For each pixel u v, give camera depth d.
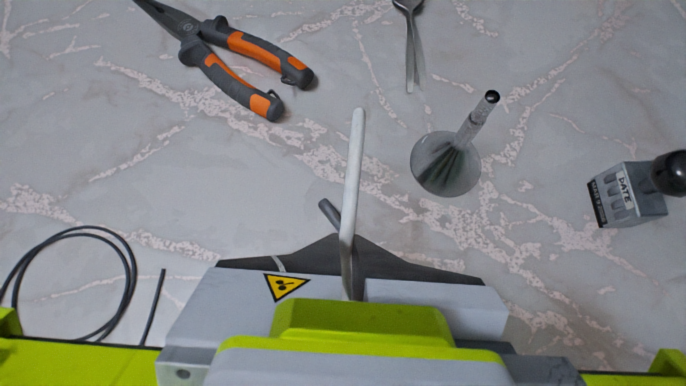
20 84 0.340
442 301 0.095
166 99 0.338
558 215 0.311
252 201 0.308
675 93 0.356
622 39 0.376
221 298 0.088
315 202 0.309
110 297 0.279
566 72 0.360
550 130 0.338
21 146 0.319
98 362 0.080
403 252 0.297
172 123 0.330
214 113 0.335
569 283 0.292
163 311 0.277
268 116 0.313
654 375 0.097
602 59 0.367
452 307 0.093
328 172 0.318
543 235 0.305
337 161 0.322
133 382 0.076
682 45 0.377
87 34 0.361
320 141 0.328
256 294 0.091
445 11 0.382
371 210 0.308
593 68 0.363
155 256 0.291
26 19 0.366
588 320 0.283
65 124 0.327
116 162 0.316
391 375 0.059
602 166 0.327
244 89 0.316
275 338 0.064
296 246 0.296
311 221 0.304
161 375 0.071
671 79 0.361
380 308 0.071
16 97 0.336
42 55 0.352
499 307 0.095
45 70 0.346
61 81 0.342
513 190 0.317
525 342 0.276
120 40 0.359
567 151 0.331
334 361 0.060
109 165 0.315
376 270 0.111
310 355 0.061
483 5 0.386
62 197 0.305
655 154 0.333
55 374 0.076
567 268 0.296
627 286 0.292
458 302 0.095
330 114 0.337
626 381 0.088
